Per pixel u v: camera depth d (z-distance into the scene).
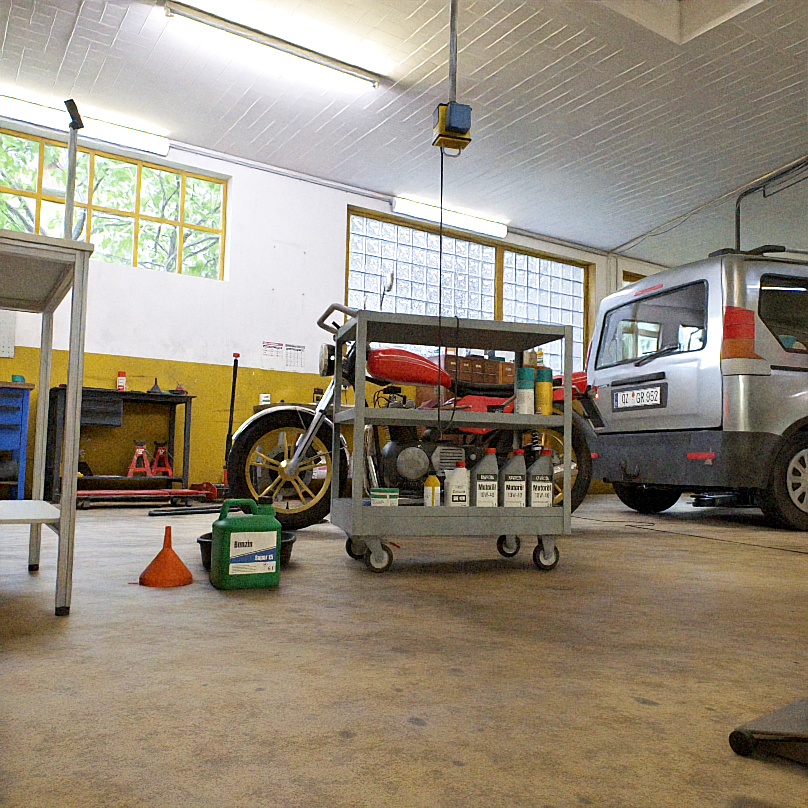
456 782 0.879
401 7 4.544
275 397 6.977
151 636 1.548
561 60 5.101
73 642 1.485
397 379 3.961
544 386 2.692
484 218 8.453
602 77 5.313
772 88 5.412
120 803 0.807
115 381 6.181
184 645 1.481
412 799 0.832
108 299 6.180
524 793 0.854
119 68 5.340
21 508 2.023
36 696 1.153
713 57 5.020
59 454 5.426
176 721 1.058
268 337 6.965
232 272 6.796
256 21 4.724
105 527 3.789
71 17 4.727
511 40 4.872
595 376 5.734
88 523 3.982
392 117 6.008
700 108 5.740
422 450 3.941
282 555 2.511
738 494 7.066
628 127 6.091
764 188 7.112
